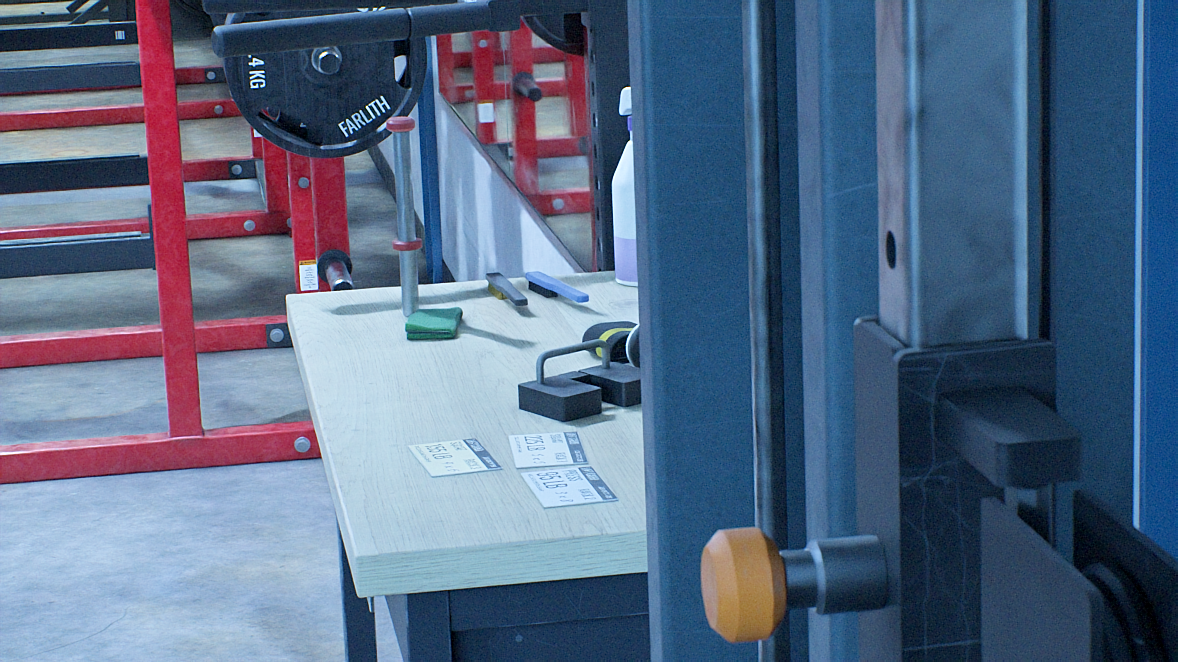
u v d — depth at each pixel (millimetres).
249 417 6681
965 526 949
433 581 2659
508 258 6437
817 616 1210
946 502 946
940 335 940
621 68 4217
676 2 1536
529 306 3701
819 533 1193
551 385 3147
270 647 5029
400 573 2651
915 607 953
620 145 4245
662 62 1543
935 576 952
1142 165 2203
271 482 6108
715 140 1558
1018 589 850
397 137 3603
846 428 1163
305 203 7325
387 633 5079
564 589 2731
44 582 5464
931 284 935
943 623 956
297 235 7341
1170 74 2179
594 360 3383
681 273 1573
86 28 9920
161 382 7070
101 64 8813
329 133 5942
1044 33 943
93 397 6942
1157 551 818
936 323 939
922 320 938
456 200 7507
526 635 2782
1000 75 922
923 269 934
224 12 4412
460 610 2718
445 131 7660
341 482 2893
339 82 5921
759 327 1491
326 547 5617
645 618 2799
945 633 957
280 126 5967
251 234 9001
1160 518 2265
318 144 5983
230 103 11674
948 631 957
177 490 6076
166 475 6200
